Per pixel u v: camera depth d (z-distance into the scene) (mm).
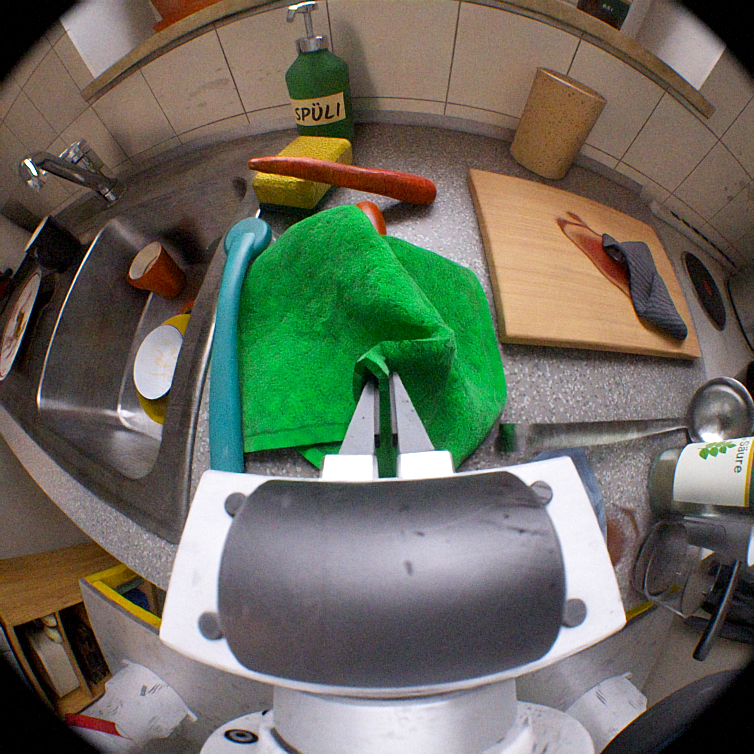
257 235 173
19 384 188
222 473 55
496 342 178
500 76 176
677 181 186
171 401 173
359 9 112
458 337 177
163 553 140
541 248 188
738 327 195
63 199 271
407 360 110
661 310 156
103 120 158
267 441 153
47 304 215
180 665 164
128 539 140
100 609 173
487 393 165
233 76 182
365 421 92
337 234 145
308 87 166
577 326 169
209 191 262
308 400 162
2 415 167
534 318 170
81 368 261
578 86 139
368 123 275
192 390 173
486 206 201
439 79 201
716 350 187
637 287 170
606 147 212
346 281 145
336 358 165
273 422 157
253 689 165
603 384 172
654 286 156
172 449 163
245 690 163
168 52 108
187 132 254
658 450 153
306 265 160
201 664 172
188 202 274
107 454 185
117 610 182
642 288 169
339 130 229
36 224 290
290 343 174
